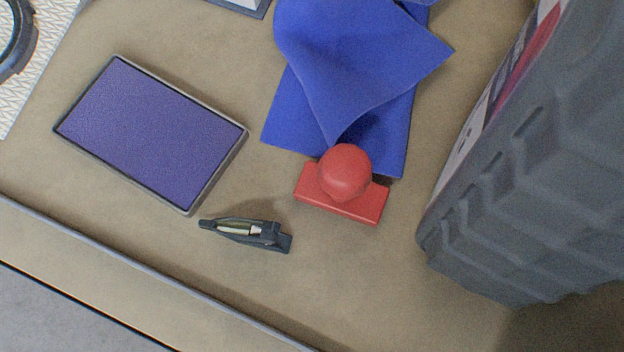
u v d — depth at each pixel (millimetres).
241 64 402
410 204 372
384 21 401
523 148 184
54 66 403
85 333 349
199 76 400
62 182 377
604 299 354
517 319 350
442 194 273
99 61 404
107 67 391
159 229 368
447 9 415
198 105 382
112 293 356
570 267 231
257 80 399
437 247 315
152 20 413
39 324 351
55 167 381
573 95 148
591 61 135
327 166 311
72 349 346
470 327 349
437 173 378
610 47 128
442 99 394
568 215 190
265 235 332
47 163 381
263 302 354
